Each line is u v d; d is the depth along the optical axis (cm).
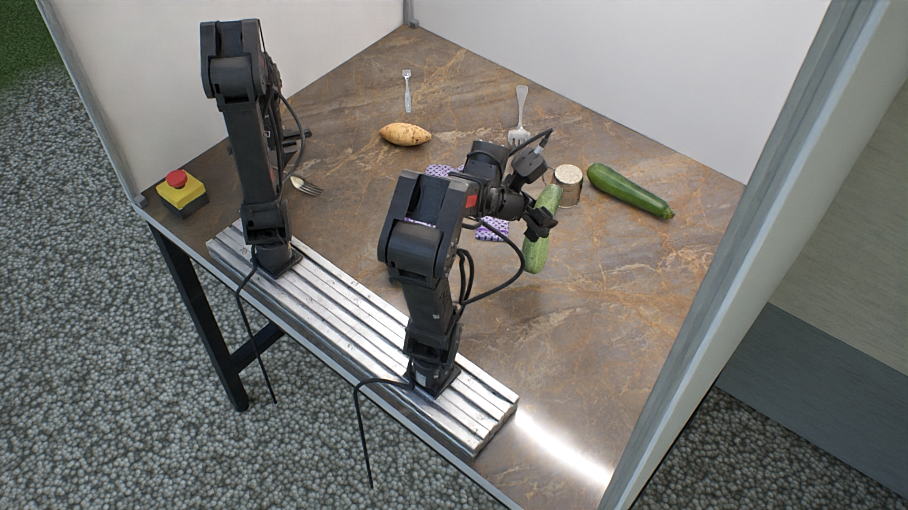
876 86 61.9
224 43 109.4
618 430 116.7
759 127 143.0
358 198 149.8
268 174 118.7
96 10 122.5
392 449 210.3
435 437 115.7
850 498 201.9
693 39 140.8
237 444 210.8
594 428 116.9
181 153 153.6
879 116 107.9
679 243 142.6
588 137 162.7
